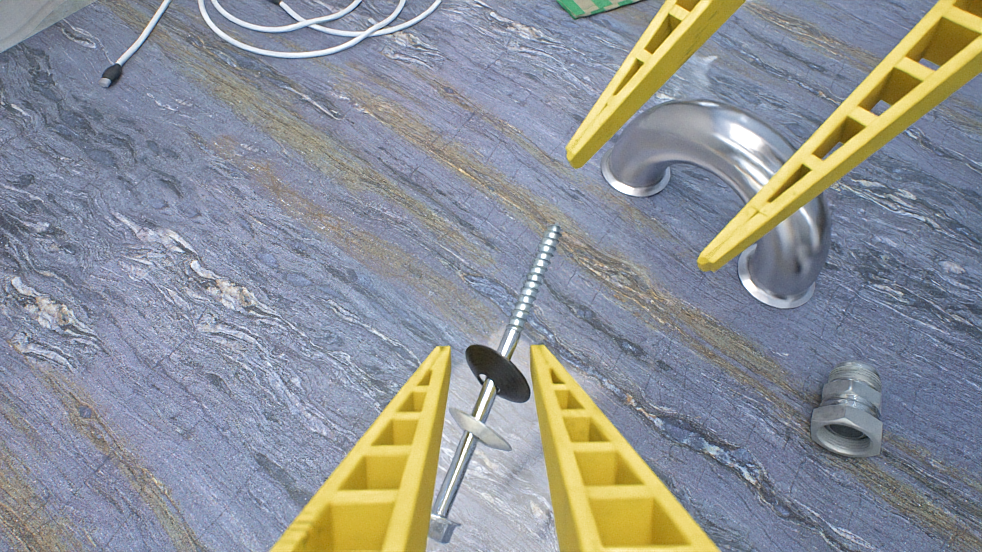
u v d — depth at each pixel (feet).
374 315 1.499
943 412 1.441
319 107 1.854
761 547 1.266
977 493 1.346
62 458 1.288
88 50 1.933
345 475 0.321
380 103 1.876
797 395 1.445
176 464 1.293
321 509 0.289
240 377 1.400
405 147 1.788
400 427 0.398
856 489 1.337
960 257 1.680
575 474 0.320
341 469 0.328
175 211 1.630
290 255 1.576
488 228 1.652
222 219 1.624
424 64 1.977
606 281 1.583
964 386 1.479
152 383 1.382
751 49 2.098
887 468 1.365
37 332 1.432
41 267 1.522
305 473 1.297
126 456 1.297
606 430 0.375
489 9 2.140
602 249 1.635
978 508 1.329
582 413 0.404
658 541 0.294
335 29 2.044
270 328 1.467
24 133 1.743
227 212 1.636
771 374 1.470
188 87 1.870
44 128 1.757
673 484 1.323
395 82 1.927
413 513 0.288
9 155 1.700
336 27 2.050
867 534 1.290
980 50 0.452
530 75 1.975
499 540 1.248
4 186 1.644
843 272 1.635
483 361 0.532
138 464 1.290
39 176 1.667
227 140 1.768
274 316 1.484
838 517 1.305
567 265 1.603
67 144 1.730
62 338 1.427
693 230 1.683
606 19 2.144
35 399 1.350
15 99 1.809
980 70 0.491
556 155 1.801
